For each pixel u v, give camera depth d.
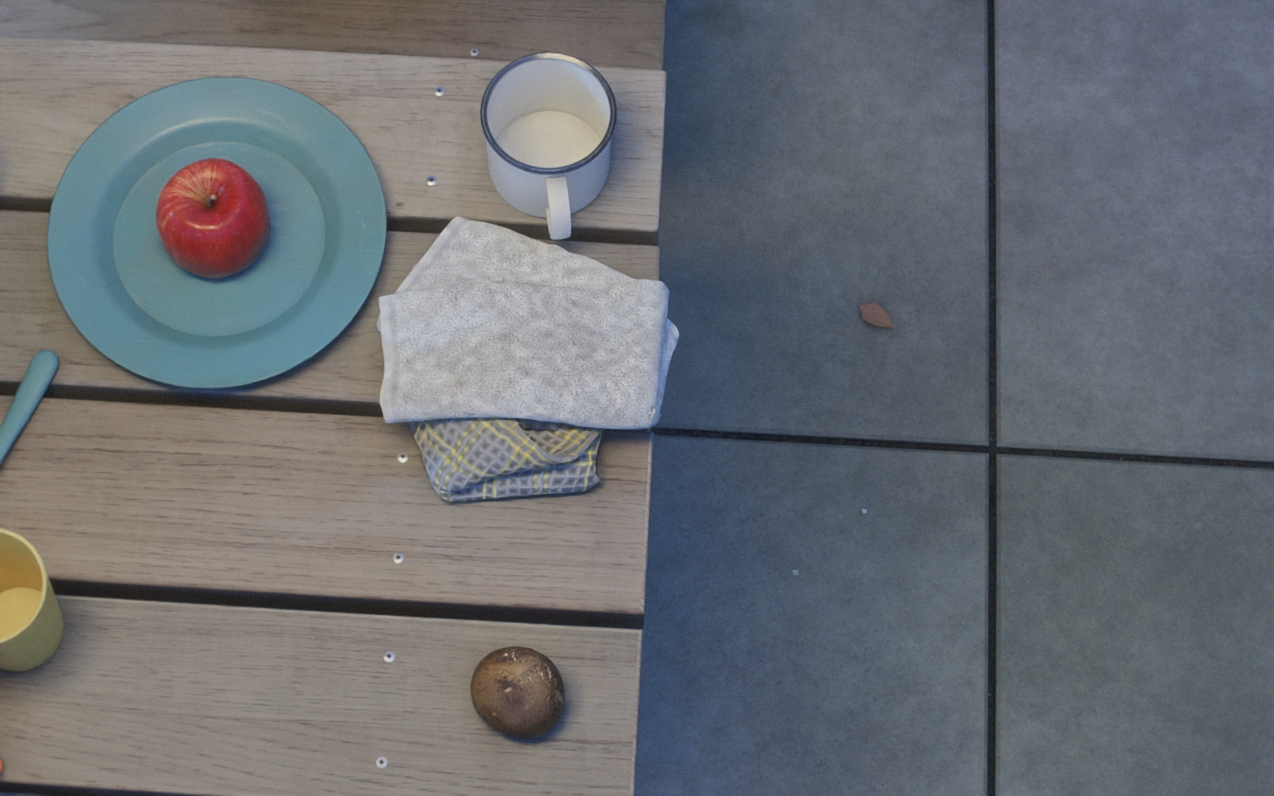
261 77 1.716
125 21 2.065
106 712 1.555
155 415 1.626
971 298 2.491
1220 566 2.400
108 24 2.064
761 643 2.359
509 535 1.605
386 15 2.074
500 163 1.632
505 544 1.603
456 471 1.581
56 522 1.598
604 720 1.564
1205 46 2.602
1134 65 2.591
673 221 2.510
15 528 1.595
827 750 2.325
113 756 1.545
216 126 1.689
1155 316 2.492
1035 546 2.401
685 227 2.508
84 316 1.630
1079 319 2.488
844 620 2.370
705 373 2.453
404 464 1.620
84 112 1.702
